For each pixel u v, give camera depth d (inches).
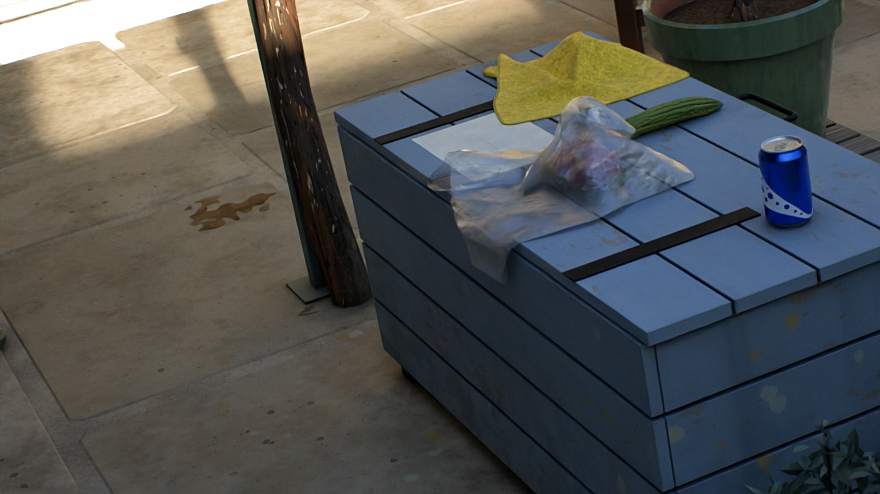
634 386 101.14
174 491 133.67
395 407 139.10
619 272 104.72
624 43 193.85
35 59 233.82
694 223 108.74
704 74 151.52
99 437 142.79
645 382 99.63
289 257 166.68
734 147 117.66
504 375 119.78
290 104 149.13
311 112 150.04
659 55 196.71
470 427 129.60
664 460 101.59
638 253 106.18
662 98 127.24
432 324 130.12
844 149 114.50
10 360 157.86
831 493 98.10
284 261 166.09
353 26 223.70
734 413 102.49
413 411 138.10
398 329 137.94
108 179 191.77
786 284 100.49
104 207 185.01
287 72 148.26
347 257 154.01
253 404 143.30
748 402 102.64
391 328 139.50
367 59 211.88
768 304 101.17
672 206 111.36
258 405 143.02
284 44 147.51
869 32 192.22
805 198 105.37
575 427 111.16
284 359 149.40
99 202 186.45
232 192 182.85
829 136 162.01
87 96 217.16
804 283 100.94
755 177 113.05
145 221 180.01
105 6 249.98
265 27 147.37
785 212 105.42
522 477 122.85
